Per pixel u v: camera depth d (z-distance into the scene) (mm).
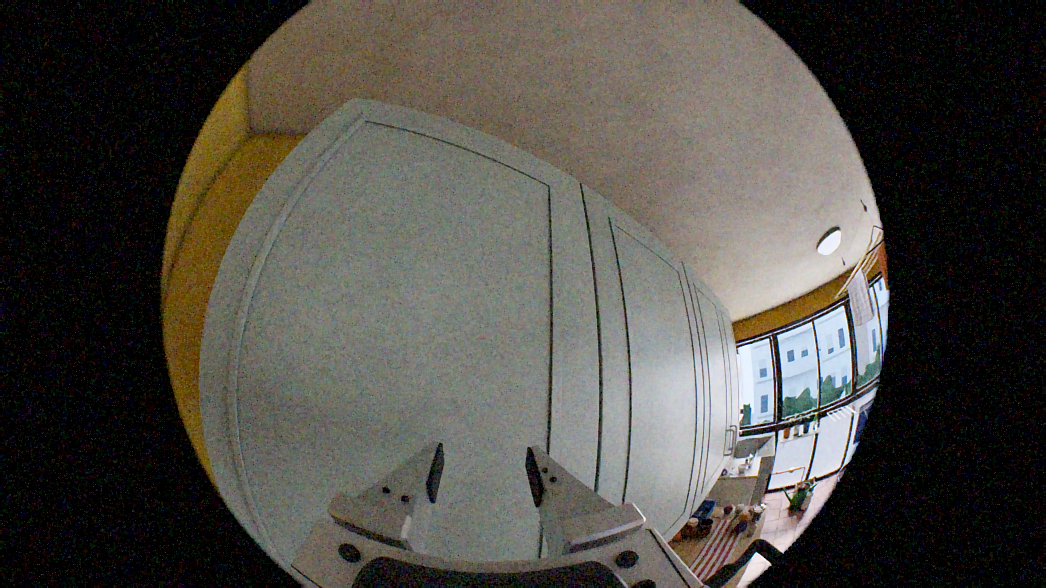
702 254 929
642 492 199
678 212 708
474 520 111
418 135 200
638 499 192
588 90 369
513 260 211
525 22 211
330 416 93
